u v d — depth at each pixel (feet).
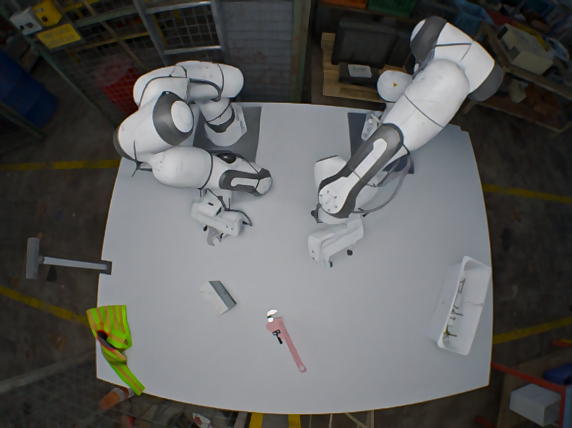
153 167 1.682
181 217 3.067
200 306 2.775
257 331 2.714
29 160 6.081
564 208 5.884
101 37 6.645
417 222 3.093
